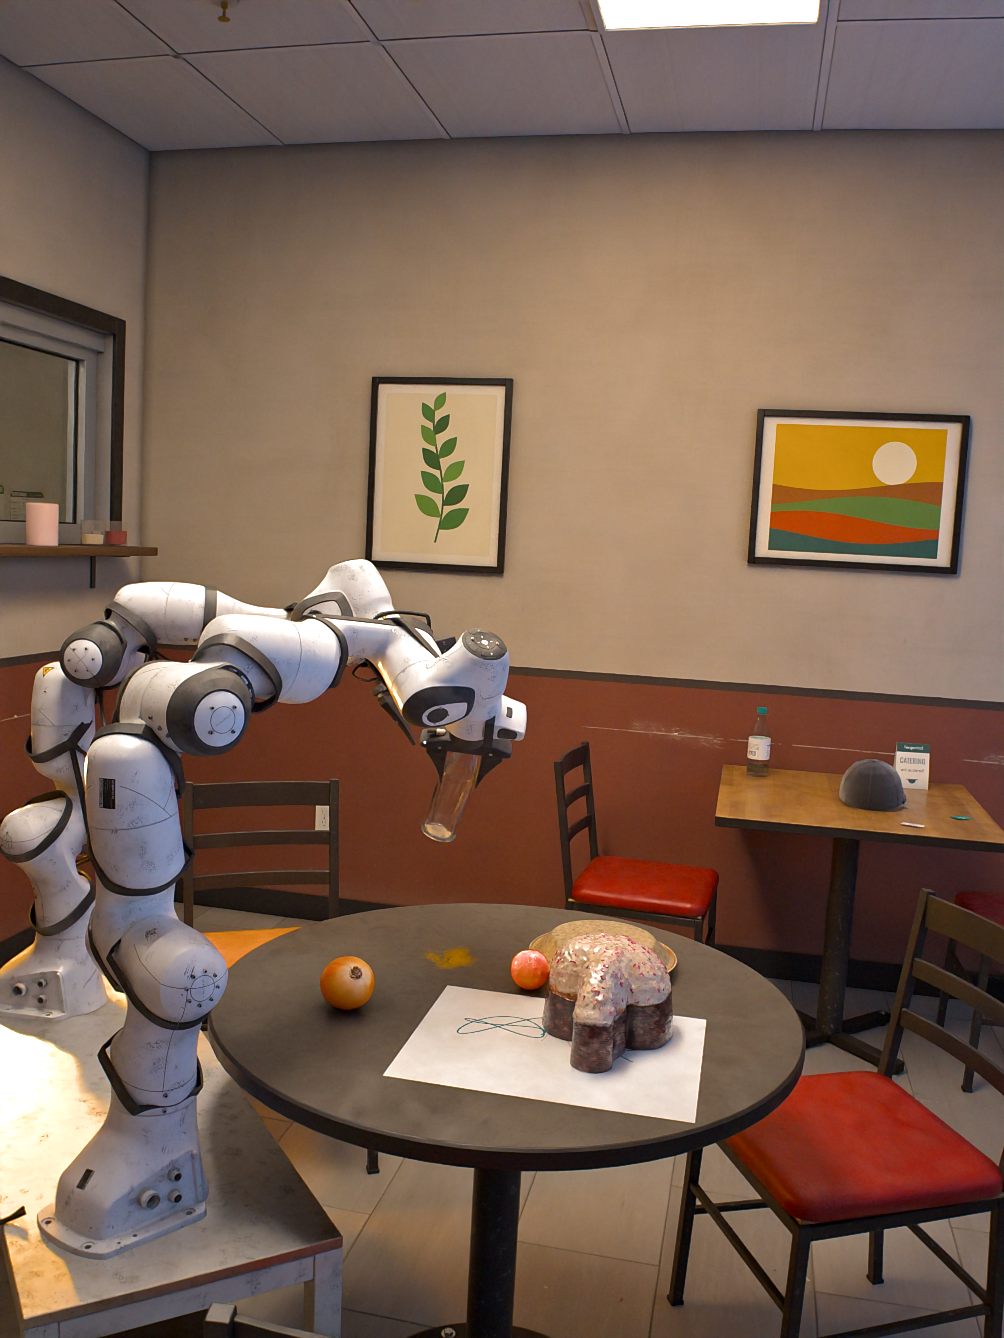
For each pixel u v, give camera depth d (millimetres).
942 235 3484
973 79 3068
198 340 4075
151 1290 1295
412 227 3857
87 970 2035
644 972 1564
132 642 1958
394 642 1692
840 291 3570
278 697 1457
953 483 3544
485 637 1676
